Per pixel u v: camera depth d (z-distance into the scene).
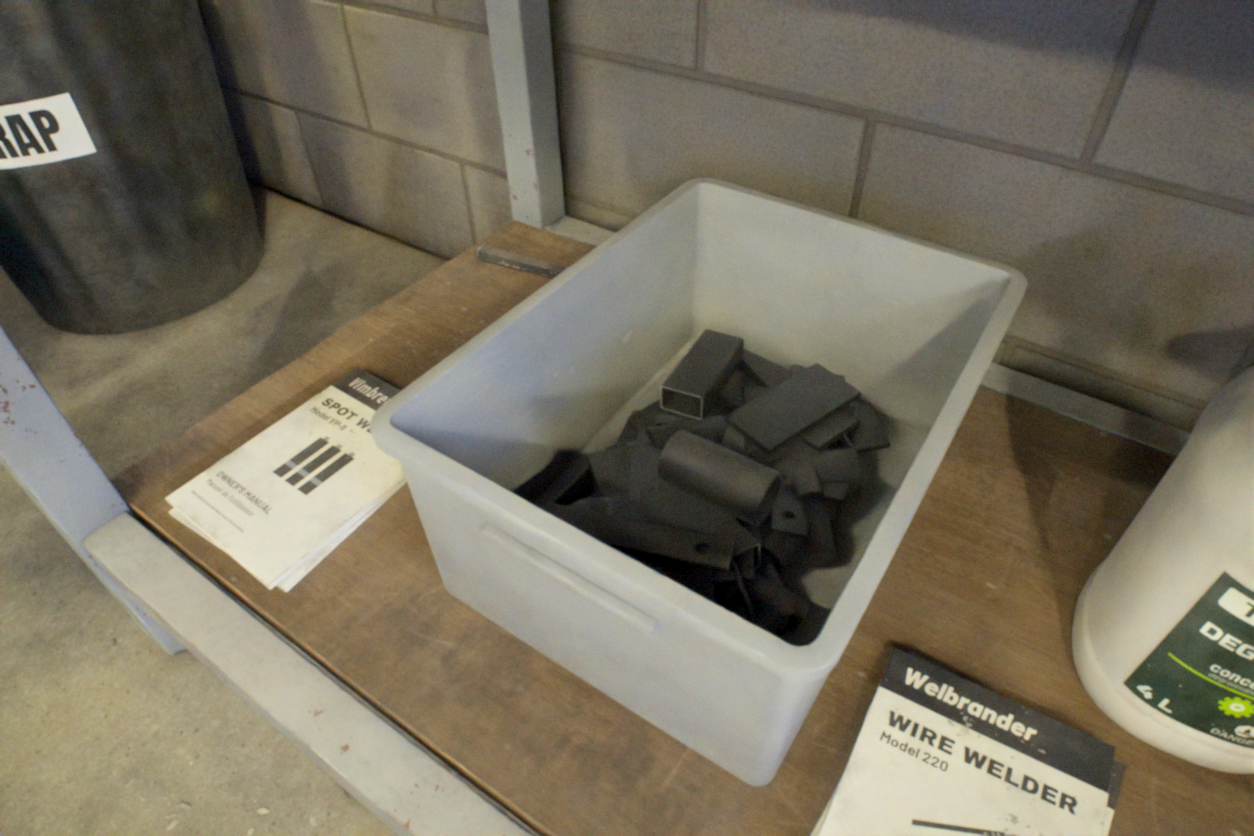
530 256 0.922
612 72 0.880
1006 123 0.673
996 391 0.741
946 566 0.583
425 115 1.105
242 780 0.652
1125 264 0.683
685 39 0.805
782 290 0.697
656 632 0.405
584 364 0.624
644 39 0.832
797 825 0.445
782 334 0.727
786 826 0.445
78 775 0.651
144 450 0.956
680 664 0.412
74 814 0.626
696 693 0.423
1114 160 0.639
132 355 1.102
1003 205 0.717
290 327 1.150
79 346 1.119
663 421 0.653
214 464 0.667
